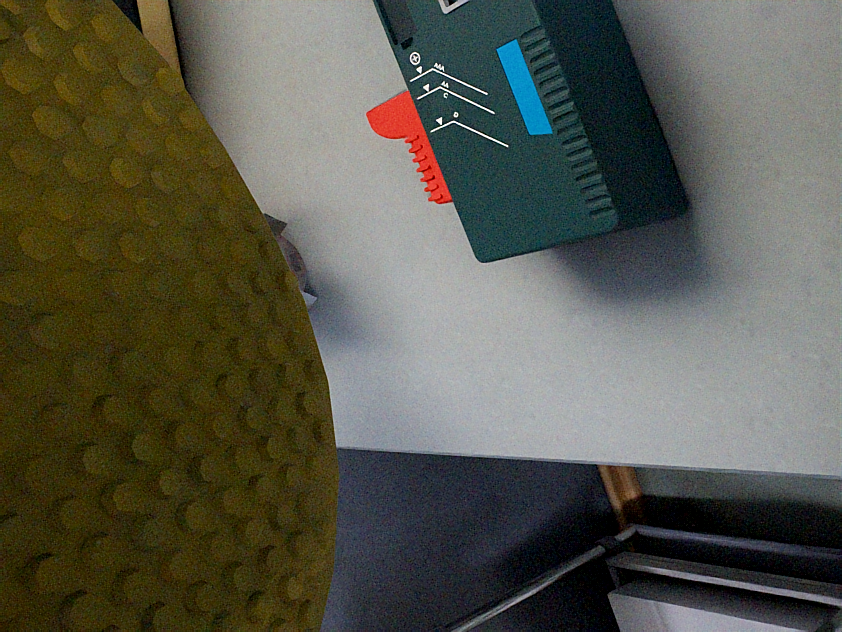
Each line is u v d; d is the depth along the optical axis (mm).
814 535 1202
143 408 66
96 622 58
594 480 1368
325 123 254
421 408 267
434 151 193
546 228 177
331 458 89
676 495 1356
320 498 85
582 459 224
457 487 1213
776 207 164
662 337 193
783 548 1121
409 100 196
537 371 225
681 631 1214
